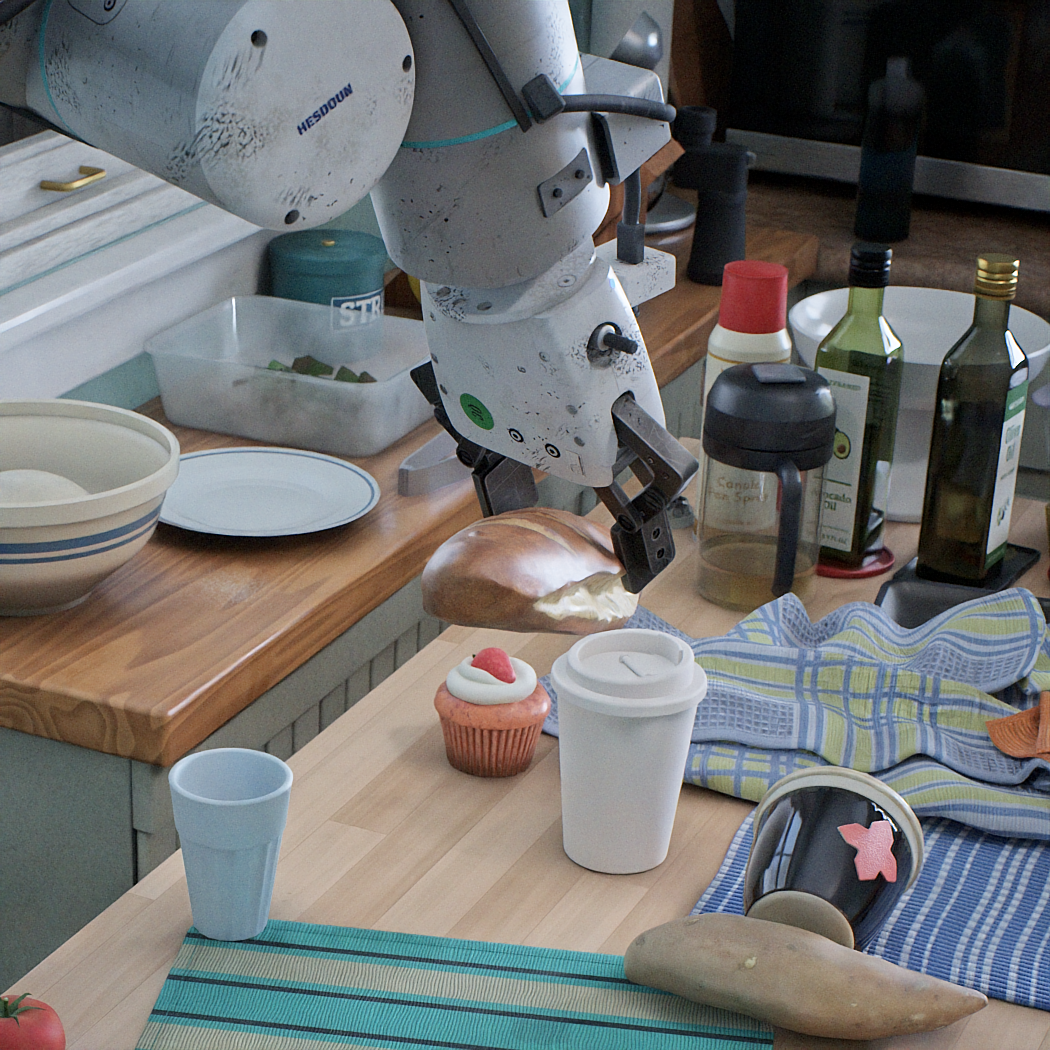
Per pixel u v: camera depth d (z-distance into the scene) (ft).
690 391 8.510
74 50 3.322
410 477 6.818
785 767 5.502
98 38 3.278
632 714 5.002
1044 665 5.925
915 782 5.407
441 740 5.769
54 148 7.073
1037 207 9.470
